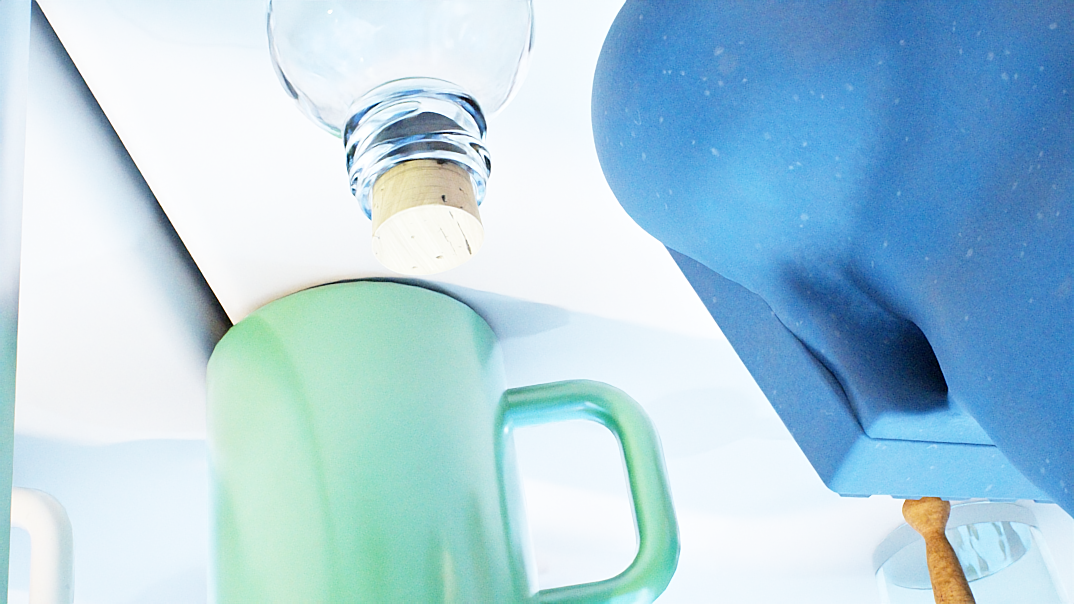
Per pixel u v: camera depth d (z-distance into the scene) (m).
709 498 0.506
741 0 0.116
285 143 0.339
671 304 0.411
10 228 0.073
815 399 0.113
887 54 0.113
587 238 0.382
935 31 0.109
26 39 0.083
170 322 0.388
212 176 0.344
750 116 0.114
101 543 0.474
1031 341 0.099
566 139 0.350
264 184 0.349
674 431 0.467
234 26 0.308
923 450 0.112
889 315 0.118
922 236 0.110
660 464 0.384
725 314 0.123
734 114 0.115
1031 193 0.101
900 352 0.117
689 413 0.459
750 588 0.570
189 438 0.432
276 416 0.361
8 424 0.069
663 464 0.386
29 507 0.395
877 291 0.116
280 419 0.360
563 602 0.364
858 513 0.531
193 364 0.404
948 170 0.108
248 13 0.306
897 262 0.111
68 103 0.328
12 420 0.071
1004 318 0.101
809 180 0.115
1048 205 0.099
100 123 0.342
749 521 0.524
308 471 0.350
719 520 0.520
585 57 0.330
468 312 0.391
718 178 0.116
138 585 0.500
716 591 0.568
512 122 0.343
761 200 0.116
